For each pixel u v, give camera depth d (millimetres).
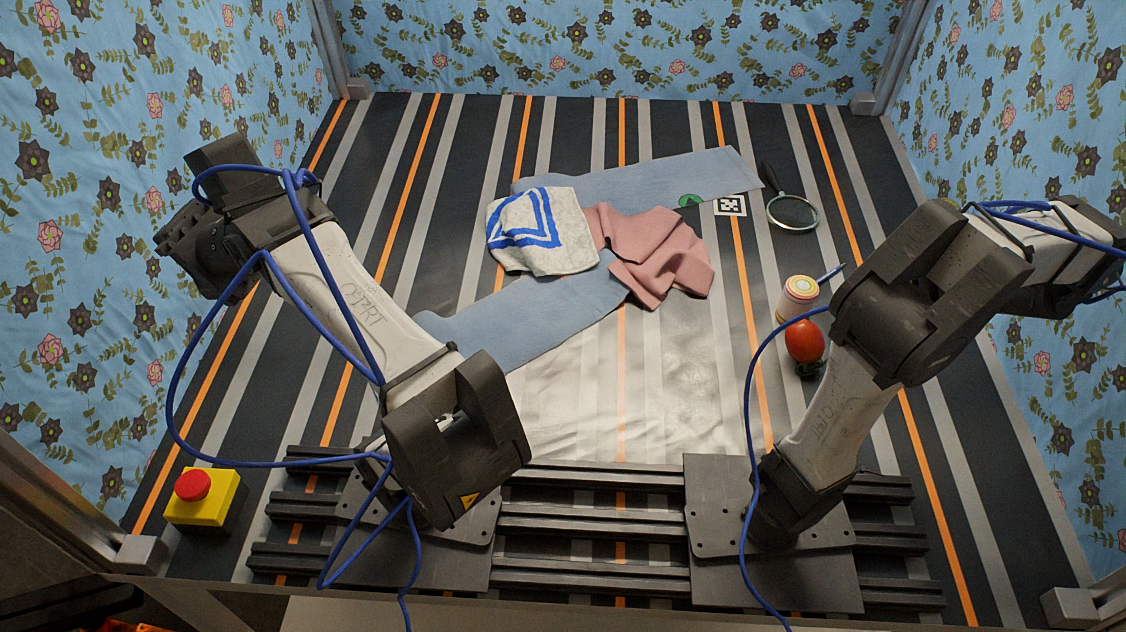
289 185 438
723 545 810
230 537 866
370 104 1518
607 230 1175
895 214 1268
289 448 916
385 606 1375
